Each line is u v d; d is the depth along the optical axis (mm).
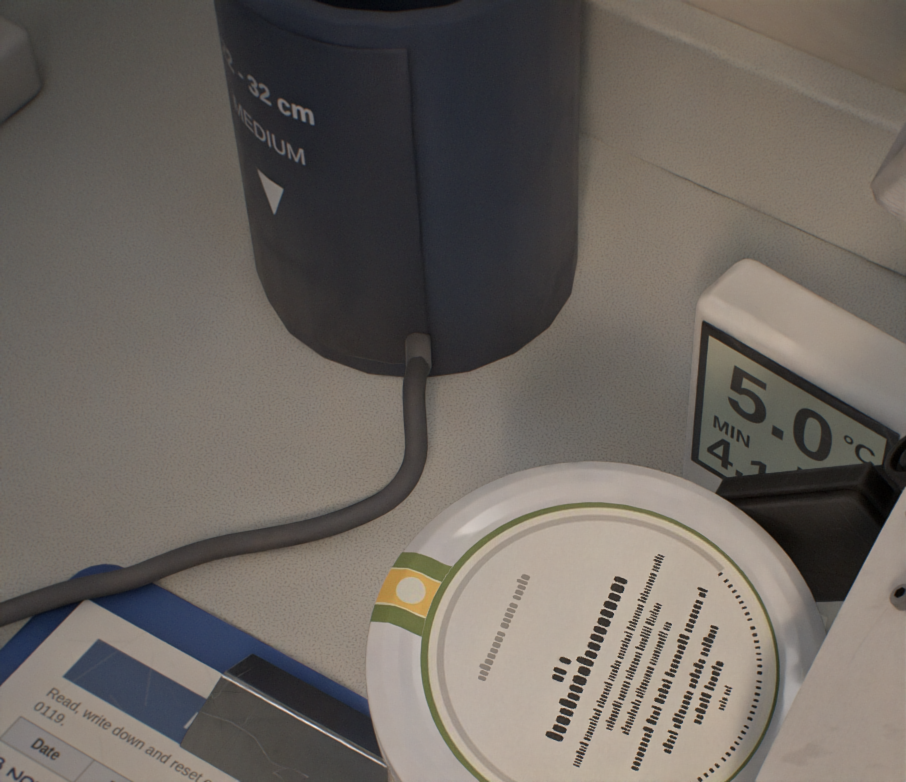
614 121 720
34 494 636
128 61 763
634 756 369
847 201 680
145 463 644
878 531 378
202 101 749
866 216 680
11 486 638
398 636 377
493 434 649
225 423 653
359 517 618
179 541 624
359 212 606
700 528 391
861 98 655
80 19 779
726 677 377
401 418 654
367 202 602
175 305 686
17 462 644
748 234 704
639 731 371
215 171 726
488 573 384
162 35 772
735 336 537
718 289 540
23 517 631
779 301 537
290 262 640
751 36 674
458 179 600
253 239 664
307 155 596
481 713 371
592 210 712
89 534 626
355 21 555
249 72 588
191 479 639
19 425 654
